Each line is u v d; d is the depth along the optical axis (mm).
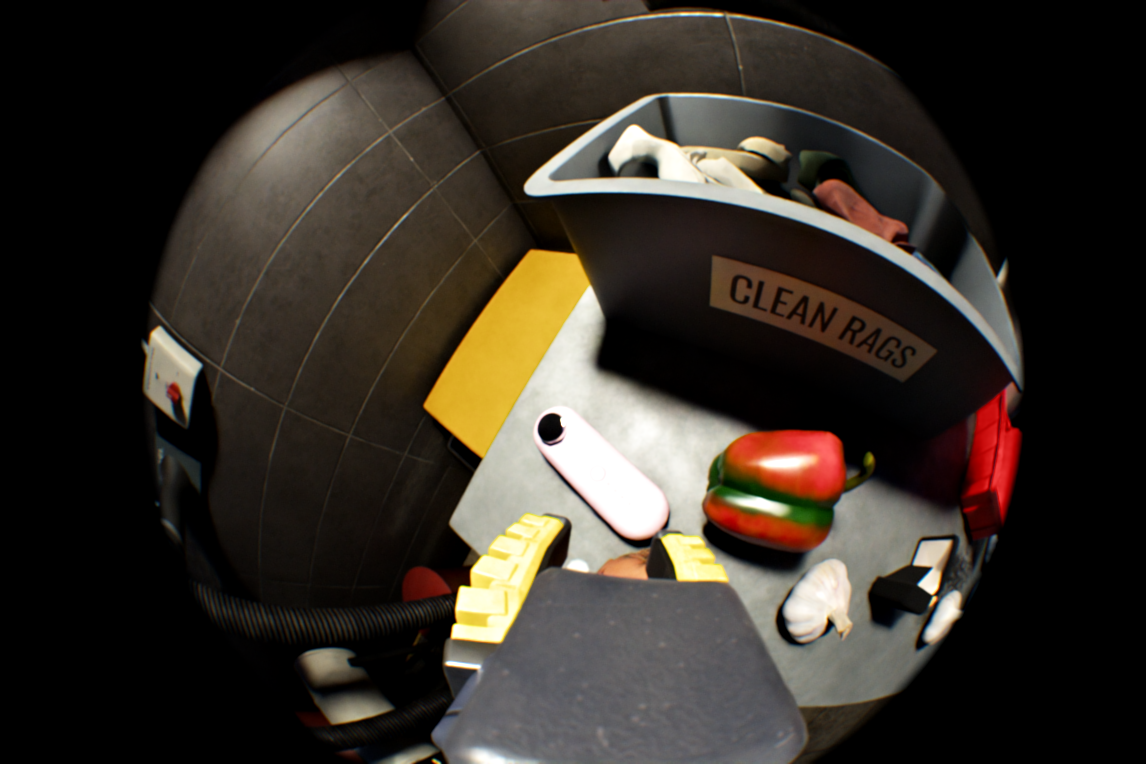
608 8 113
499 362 634
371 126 274
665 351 237
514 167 548
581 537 197
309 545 423
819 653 82
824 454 103
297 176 206
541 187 140
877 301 81
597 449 195
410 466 720
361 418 546
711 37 116
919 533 79
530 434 247
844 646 72
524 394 267
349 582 549
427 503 816
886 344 92
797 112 129
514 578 63
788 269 109
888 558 91
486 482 242
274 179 161
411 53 193
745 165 189
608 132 172
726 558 156
